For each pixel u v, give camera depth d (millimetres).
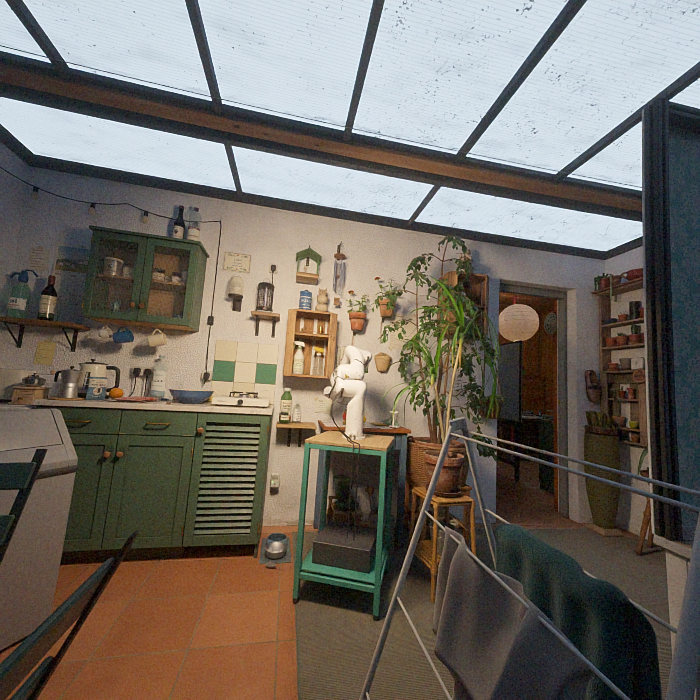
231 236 2564
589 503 2814
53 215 2341
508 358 4652
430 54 1450
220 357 2457
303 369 2473
